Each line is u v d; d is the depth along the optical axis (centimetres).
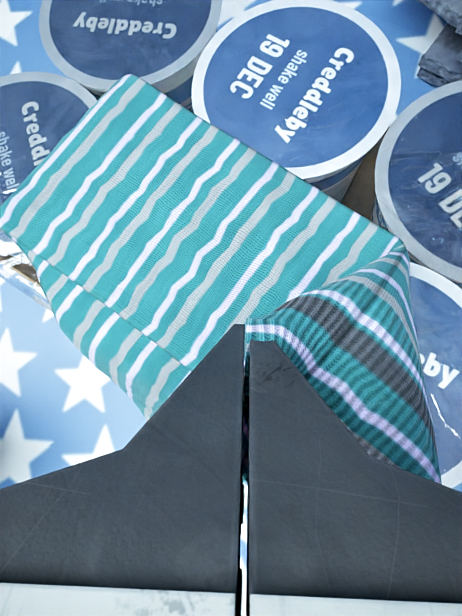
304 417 7.3
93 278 15.7
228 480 6.1
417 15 27.8
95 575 5.1
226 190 15.9
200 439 6.9
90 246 16.0
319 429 7.1
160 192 16.2
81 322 15.7
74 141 16.7
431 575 5.0
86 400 25.0
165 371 14.9
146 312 15.2
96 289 15.6
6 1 31.7
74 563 5.2
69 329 16.0
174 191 16.1
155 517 5.6
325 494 5.9
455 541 5.3
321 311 10.5
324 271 15.1
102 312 15.6
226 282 15.2
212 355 9.1
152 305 15.3
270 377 8.4
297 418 7.3
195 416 7.4
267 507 5.7
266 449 6.7
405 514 5.6
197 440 6.8
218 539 5.3
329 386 10.5
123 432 24.4
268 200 15.7
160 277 15.5
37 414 25.2
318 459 6.5
